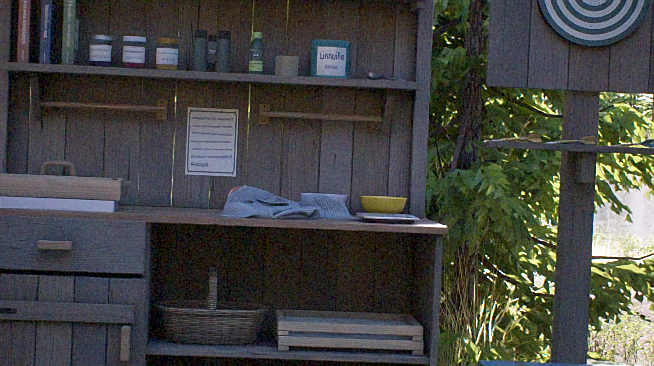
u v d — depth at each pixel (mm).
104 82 4464
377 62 4516
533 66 4451
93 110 4465
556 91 6284
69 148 4463
